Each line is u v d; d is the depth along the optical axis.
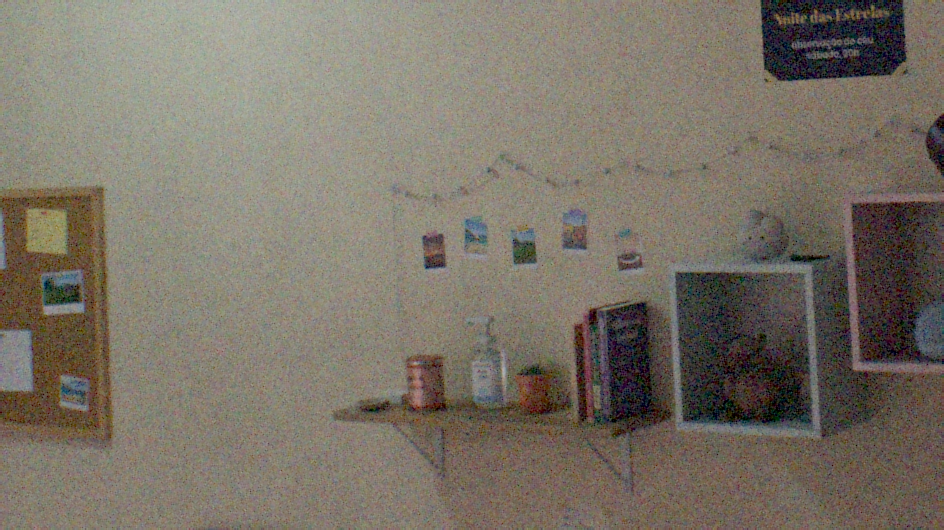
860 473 3.314
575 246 3.655
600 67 3.630
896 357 3.147
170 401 4.261
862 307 3.138
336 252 3.994
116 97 4.373
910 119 3.272
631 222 3.586
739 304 3.448
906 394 3.268
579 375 3.476
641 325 3.535
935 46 3.248
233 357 4.155
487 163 3.777
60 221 4.451
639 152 3.578
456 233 3.817
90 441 4.404
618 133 3.605
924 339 3.075
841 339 3.243
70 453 4.441
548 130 3.695
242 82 4.152
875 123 3.308
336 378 3.988
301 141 4.053
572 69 3.666
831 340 3.211
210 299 4.196
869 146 3.314
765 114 3.429
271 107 4.103
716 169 3.484
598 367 3.443
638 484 3.568
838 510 3.337
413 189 3.881
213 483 4.183
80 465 4.422
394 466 3.898
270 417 4.091
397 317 3.899
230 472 4.155
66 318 4.436
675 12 3.538
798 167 3.391
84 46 4.436
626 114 3.595
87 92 4.428
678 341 3.311
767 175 3.425
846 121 3.339
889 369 3.087
